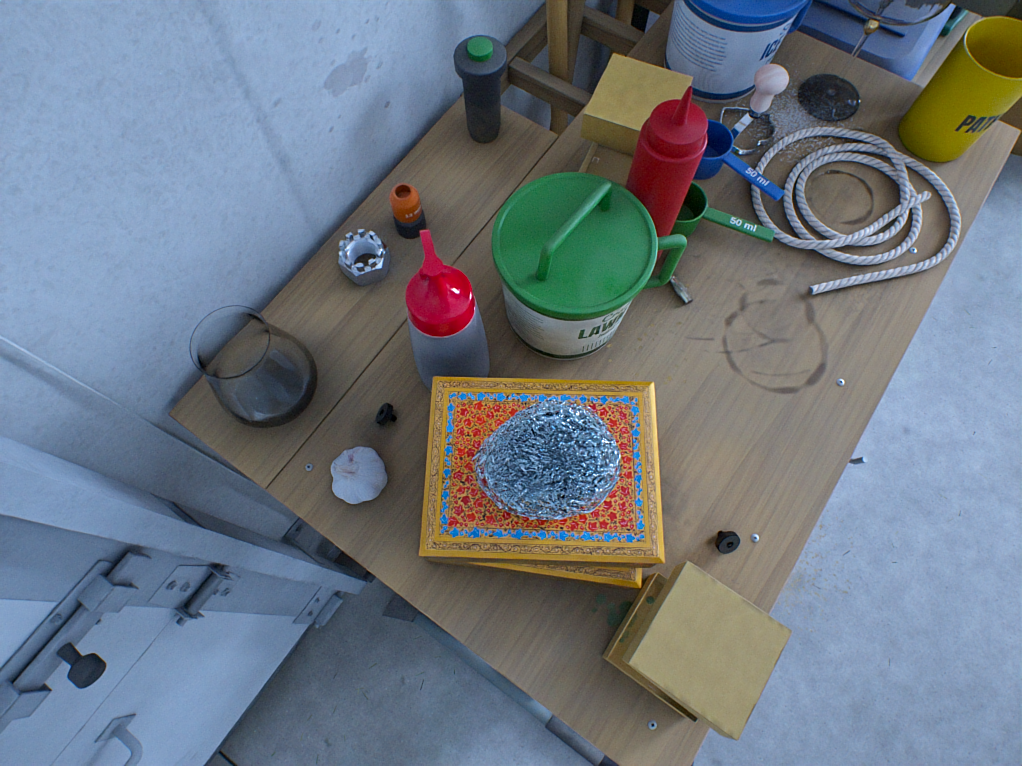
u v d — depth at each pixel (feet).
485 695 4.230
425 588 1.780
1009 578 4.434
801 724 4.134
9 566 1.606
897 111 2.359
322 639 4.374
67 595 1.870
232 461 1.923
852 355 2.010
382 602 4.454
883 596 4.407
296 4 1.633
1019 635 4.301
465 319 1.596
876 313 2.061
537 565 1.642
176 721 3.187
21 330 1.478
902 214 2.162
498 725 4.164
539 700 1.673
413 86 2.251
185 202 1.678
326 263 2.169
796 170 2.234
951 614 4.357
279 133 1.829
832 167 2.273
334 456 1.923
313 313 2.100
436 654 4.326
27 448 1.489
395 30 2.008
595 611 1.750
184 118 1.537
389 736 4.153
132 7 1.294
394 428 1.951
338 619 4.419
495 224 1.742
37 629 1.837
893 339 2.027
